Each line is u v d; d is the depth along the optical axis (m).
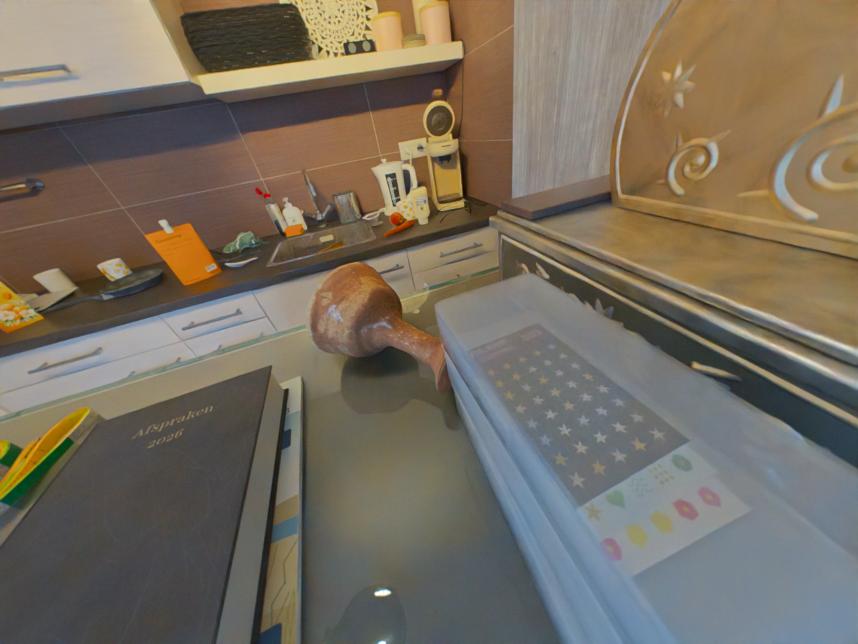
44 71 0.742
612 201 0.292
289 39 0.946
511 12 0.828
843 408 0.120
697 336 0.167
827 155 0.156
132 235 1.277
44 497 0.204
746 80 0.176
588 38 0.637
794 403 0.134
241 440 0.219
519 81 0.885
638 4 0.527
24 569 0.166
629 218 0.260
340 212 1.411
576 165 0.778
